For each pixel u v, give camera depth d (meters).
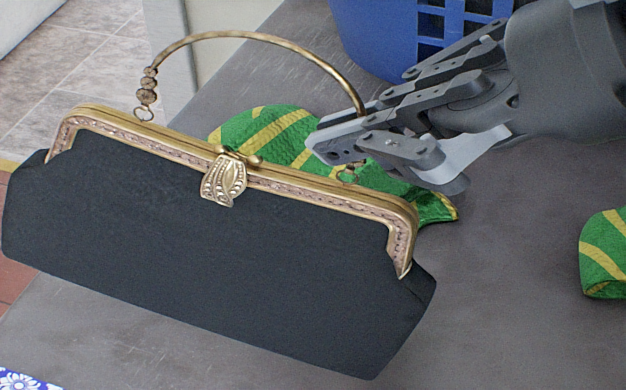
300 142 0.725
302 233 0.505
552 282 0.649
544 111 0.361
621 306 0.632
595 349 0.607
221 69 0.831
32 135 2.079
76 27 2.383
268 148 0.709
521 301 0.638
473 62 0.408
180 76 1.442
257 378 0.599
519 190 0.714
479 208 0.702
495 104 0.374
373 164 0.684
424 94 0.409
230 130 0.727
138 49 2.300
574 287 0.645
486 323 0.626
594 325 0.621
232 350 0.615
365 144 0.413
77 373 0.602
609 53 0.333
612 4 0.342
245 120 0.739
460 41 0.452
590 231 0.656
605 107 0.347
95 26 2.382
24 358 0.611
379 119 0.428
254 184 0.495
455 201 0.707
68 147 0.517
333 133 0.452
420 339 0.618
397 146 0.392
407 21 0.720
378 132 0.416
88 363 0.608
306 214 0.500
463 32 0.714
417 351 0.611
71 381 0.598
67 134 0.510
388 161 0.419
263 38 0.433
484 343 0.614
